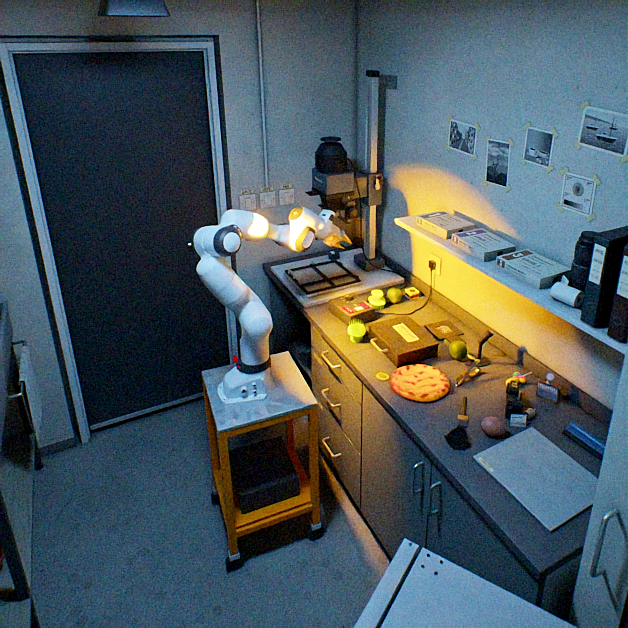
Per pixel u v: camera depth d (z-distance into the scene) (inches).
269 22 102.71
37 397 92.18
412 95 98.05
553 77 69.70
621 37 60.56
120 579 84.10
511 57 75.51
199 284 115.22
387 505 81.94
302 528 92.86
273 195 113.96
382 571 85.67
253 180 111.11
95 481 102.01
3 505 67.47
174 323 115.22
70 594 81.84
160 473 103.94
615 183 64.19
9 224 92.11
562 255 73.10
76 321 105.12
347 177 101.33
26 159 90.33
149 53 96.64
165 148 103.10
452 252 79.25
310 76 110.08
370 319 94.42
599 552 46.53
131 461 106.73
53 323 104.74
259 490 85.17
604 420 70.50
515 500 59.24
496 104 79.57
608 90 63.04
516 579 56.41
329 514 95.55
